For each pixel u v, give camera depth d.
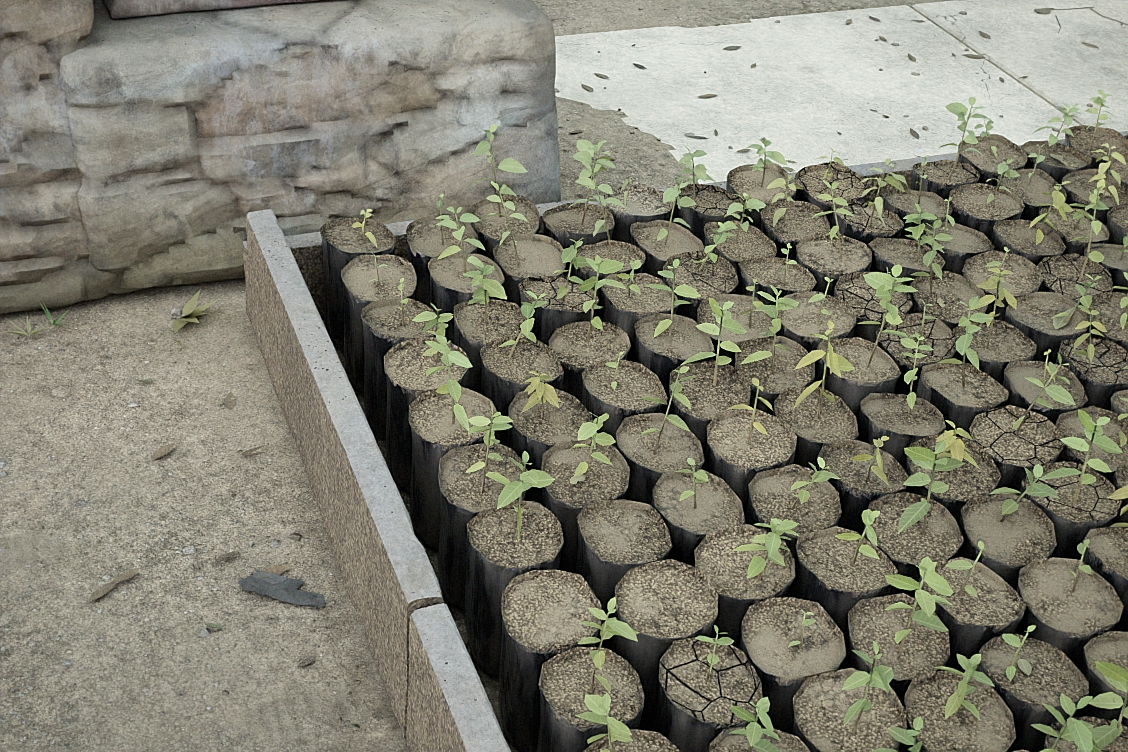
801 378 2.284
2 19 2.414
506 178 2.828
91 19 2.471
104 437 2.382
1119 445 2.184
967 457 2.084
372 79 2.640
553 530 1.939
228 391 2.489
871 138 3.422
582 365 2.287
